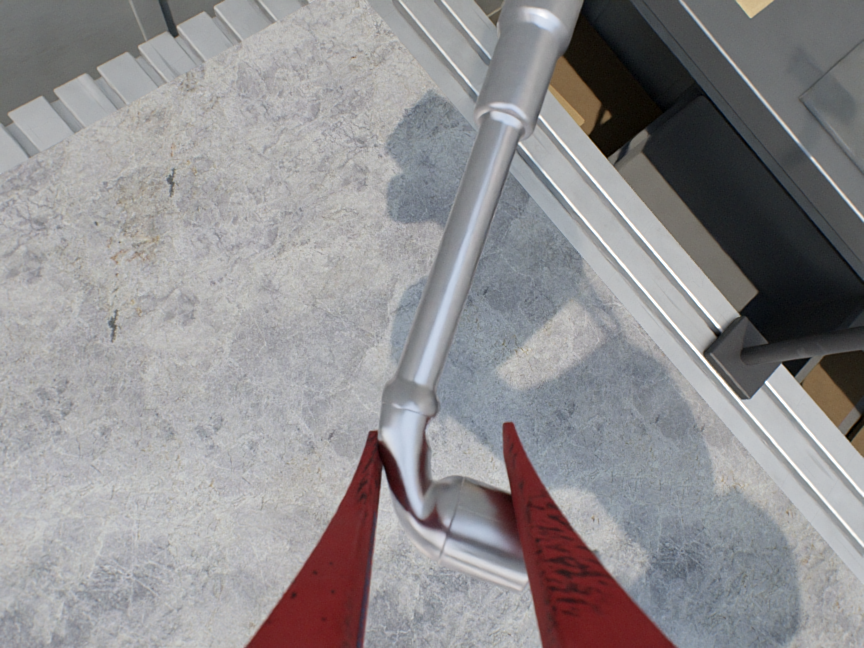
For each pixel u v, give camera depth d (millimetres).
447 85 529
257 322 445
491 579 159
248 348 439
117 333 420
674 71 1388
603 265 531
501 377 483
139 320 425
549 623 110
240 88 479
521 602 450
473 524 158
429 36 536
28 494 388
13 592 375
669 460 505
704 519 502
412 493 163
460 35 543
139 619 388
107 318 420
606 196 548
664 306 538
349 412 448
